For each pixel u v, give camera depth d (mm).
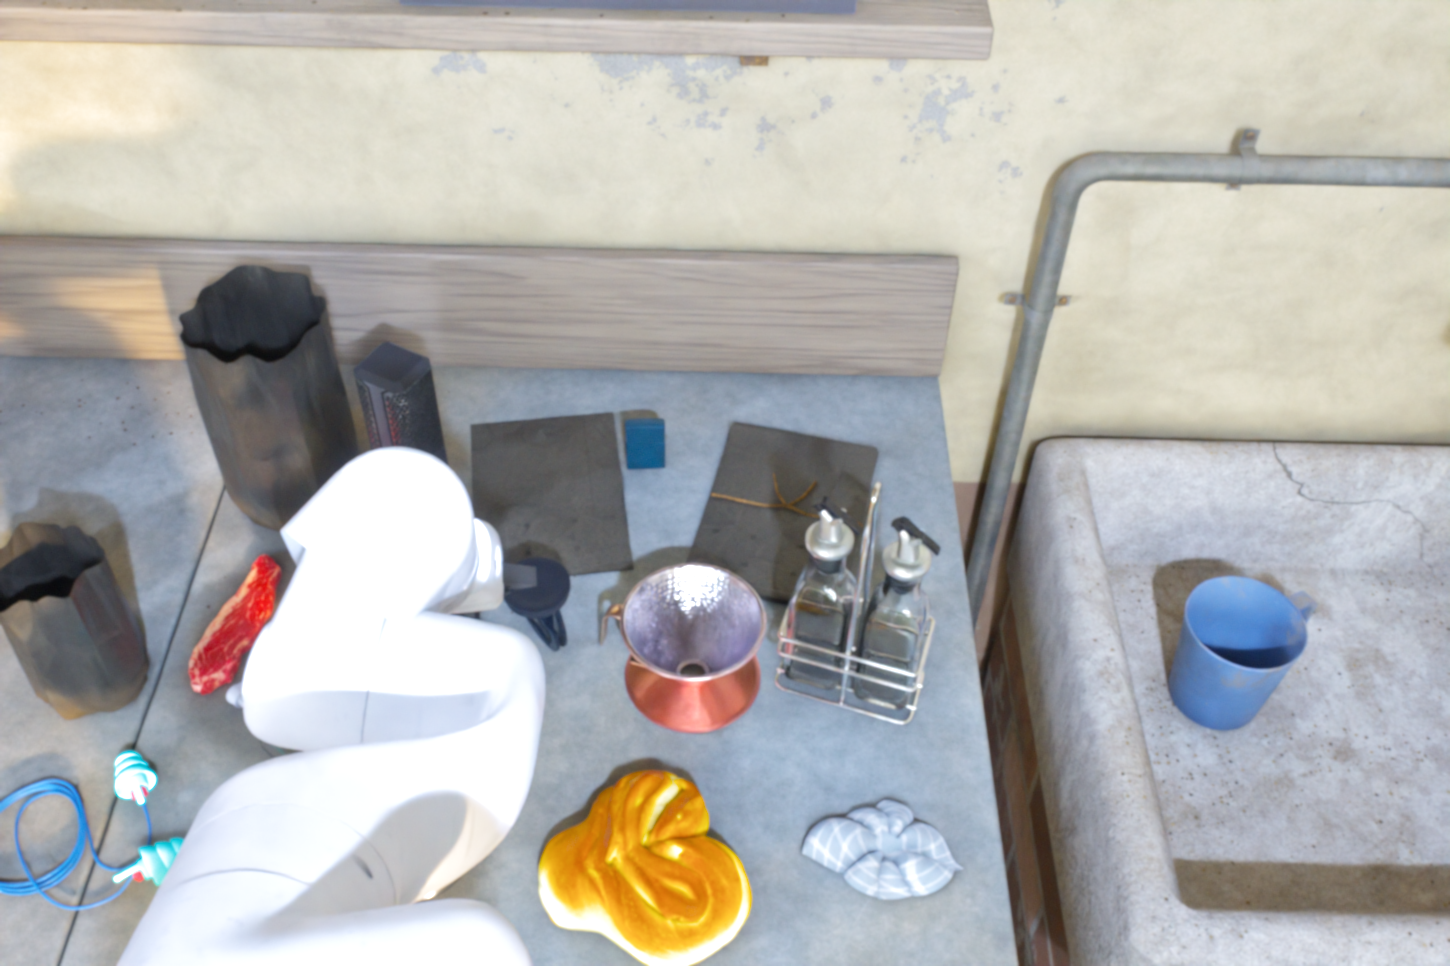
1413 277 1359
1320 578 1558
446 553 679
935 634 1207
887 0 941
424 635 672
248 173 1305
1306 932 1110
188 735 1132
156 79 1236
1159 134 1252
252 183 1313
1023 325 1360
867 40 925
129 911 1029
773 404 1399
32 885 1036
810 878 1051
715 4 924
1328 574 1562
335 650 659
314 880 485
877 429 1376
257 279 1217
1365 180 1220
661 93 1234
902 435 1371
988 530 1560
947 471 1339
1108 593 1352
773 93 1232
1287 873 1315
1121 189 1295
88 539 1086
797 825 1081
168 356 1431
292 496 1241
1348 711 1438
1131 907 1133
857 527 1042
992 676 1733
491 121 1259
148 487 1316
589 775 1110
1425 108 1227
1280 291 1375
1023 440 1530
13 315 1396
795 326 1383
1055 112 1238
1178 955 1107
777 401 1402
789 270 1333
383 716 658
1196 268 1358
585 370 1431
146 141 1282
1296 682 1462
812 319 1376
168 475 1327
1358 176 1218
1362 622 1517
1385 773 1389
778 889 1045
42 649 1069
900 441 1365
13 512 1293
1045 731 1411
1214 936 1107
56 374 1420
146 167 1303
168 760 1116
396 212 1332
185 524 1285
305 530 667
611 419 1380
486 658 670
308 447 1208
